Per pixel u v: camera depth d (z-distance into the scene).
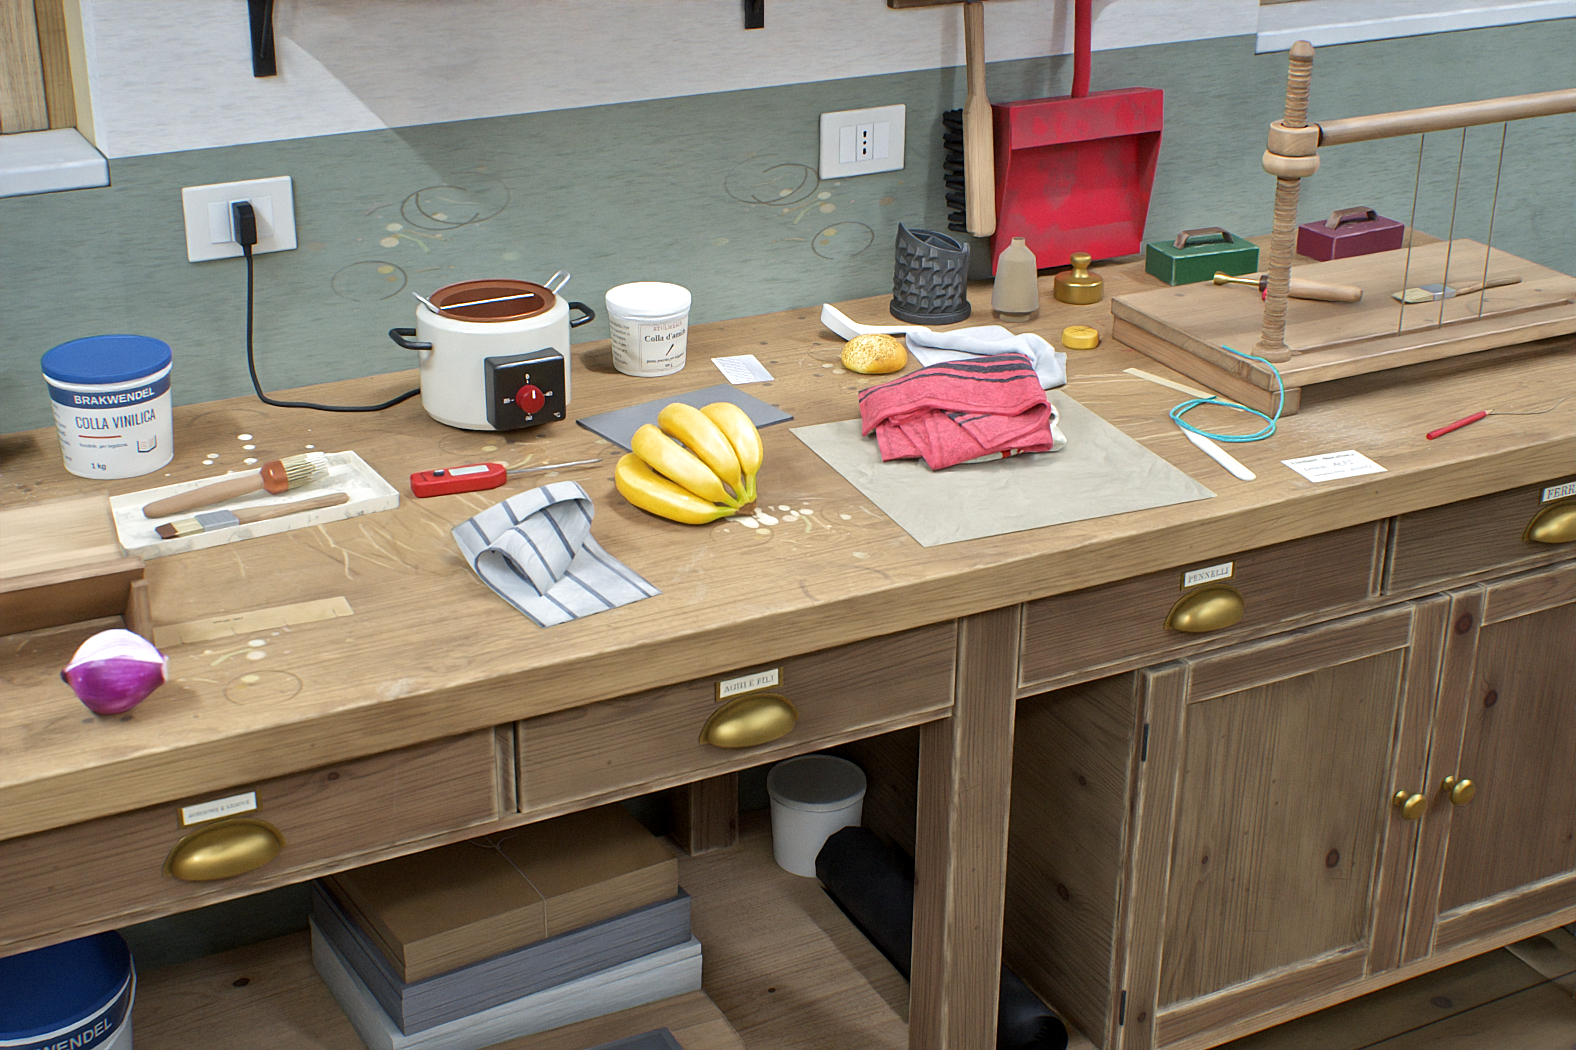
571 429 2.434
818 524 2.211
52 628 1.987
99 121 2.364
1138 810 2.407
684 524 2.207
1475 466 2.398
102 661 1.803
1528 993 3.042
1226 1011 2.596
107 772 1.782
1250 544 2.283
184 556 2.127
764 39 2.665
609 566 2.109
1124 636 2.306
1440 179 3.259
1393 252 2.876
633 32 2.584
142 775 1.797
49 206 2.347
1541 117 3.308
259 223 2.450
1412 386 2.584
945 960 2.354
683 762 2.099
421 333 2.404
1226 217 3.097
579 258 2.656
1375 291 2.728
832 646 2.080
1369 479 2.332
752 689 2.105
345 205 2.497
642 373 2.582
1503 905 2.770
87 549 2.007
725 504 2.253
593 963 2.575
